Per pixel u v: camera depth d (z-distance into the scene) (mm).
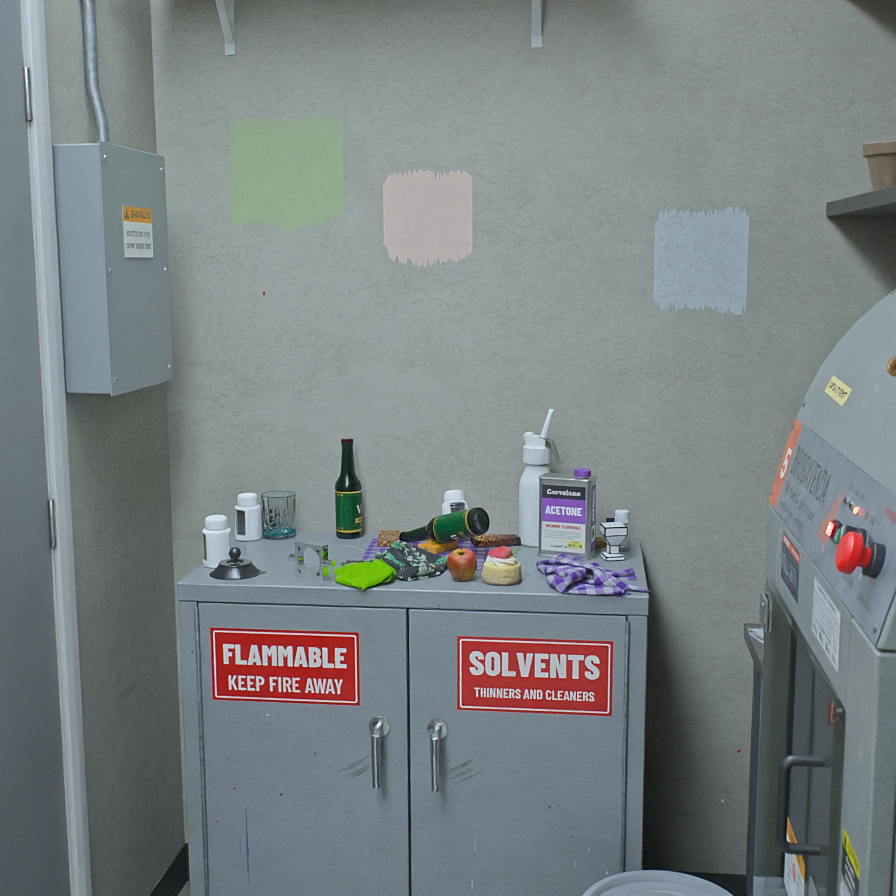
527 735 2270
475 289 2609
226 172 2634
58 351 2144
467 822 2312
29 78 2032
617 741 2250
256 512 2641
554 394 2624
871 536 1173
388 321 2643
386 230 2612
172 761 2806
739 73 2475
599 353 2598
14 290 2010
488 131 2553
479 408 2649
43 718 2141
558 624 2229
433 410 2662
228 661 2319
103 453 2382
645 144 2519
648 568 2659
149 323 2372
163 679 2738
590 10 2490
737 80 2477
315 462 2713
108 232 2165
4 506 1986
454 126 2560
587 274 2575
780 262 2523
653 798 2741
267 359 2689
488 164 2564
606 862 2291
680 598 2661
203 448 2739
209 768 2359
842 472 1353
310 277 2648
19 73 2016
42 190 2078
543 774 2278
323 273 2643
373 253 2623
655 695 2703
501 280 2599
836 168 2481
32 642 2094
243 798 2361
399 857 2340
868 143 2257
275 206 2633
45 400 2126
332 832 2349
